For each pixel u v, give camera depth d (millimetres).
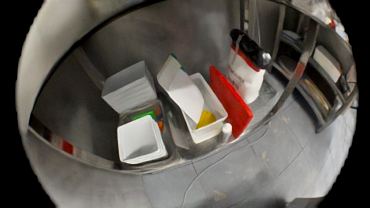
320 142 369
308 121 554
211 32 601
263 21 601
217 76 494
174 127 535
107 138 489
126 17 386
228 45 707
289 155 477
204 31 584
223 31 614
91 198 154
